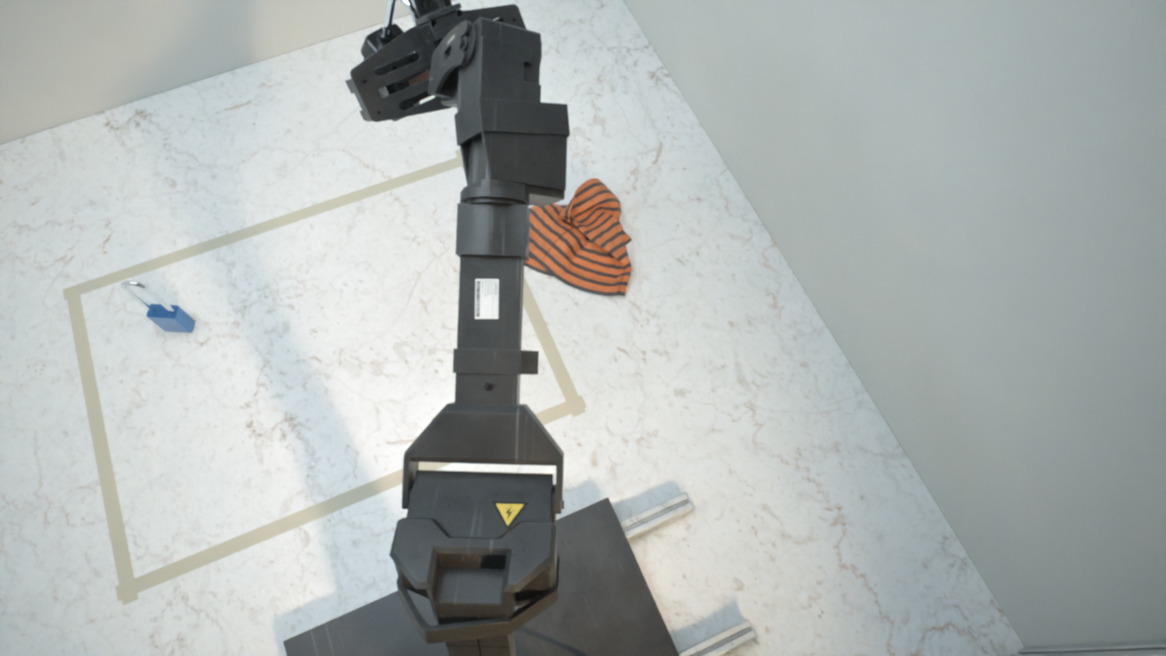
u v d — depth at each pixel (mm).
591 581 838
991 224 646
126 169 1094
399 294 1013
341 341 984
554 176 513
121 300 1006
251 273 1025
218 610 847
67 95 1090
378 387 958
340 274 1025
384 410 946
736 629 824
